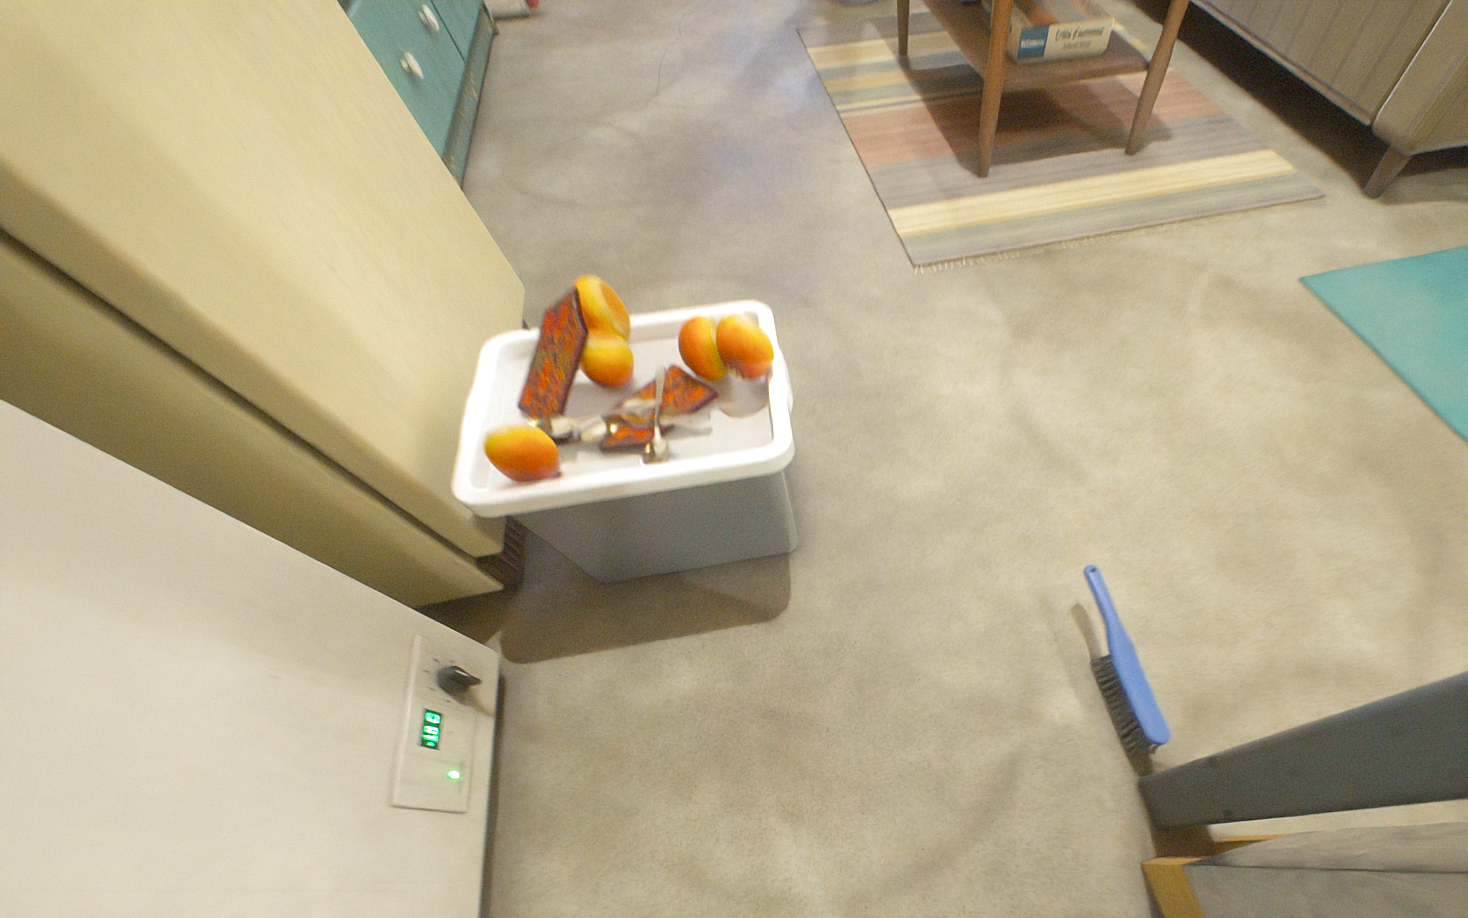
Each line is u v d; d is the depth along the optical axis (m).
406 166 0.658
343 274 0.517
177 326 0.378
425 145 0.711
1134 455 0.869
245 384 0.422
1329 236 1.136
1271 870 0.384
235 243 0.416
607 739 0.672
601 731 0.677
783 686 0.700
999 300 1.056
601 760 0.661
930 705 0.685
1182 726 0.668
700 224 1.196
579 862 0.609
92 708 0.308
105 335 0.373
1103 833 0.614
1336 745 0.351
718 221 1.201
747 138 1.372
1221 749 0.654
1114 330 1.010
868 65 1.545
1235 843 0.560
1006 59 1.172
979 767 0.649
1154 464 0.860
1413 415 0.899
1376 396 0.920
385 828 0.470
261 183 0.451
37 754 0.284
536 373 0.614
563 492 0.554
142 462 0.458
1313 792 0.379
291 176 0.484
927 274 1.099
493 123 1.433
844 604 0.754
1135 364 0.967
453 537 0.624
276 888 0.377
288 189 0.477
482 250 0.794
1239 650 0.713
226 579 0.393
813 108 1.442
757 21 1.723
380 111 0.633
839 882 0.595
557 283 1.106
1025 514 0.819
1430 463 0.852
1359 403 0.914
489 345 0.657
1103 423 0.902
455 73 1.319
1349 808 0.355
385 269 0.577
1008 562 0.781
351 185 0.556
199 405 0.428
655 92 1.502
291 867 0.390
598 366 0.606
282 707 0.410
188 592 0.368
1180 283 1.071
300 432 0.468
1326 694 0.683
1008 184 1.240
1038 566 0.777
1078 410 0.917
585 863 0.608
